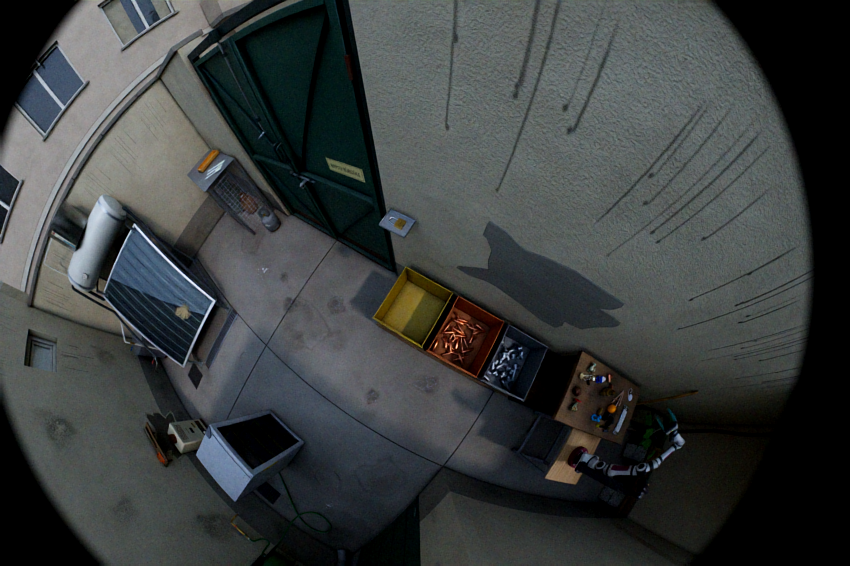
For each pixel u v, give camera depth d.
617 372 0.935
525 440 1.362
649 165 0.211
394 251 1.530
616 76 0.143
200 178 1.647
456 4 0.195
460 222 0.848
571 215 0.482
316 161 1.170
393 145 0.677
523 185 0.521
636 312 0.512
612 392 0.785
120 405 0.708
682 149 0.121
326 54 0.477
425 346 1.610
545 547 0.375
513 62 0.259
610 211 0.374
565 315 0.890
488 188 0.615
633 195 0.291
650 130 0.162
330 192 1.449
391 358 1.873
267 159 1.465
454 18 0.226
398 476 1.443
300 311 2.074
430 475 1.428
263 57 0.536
